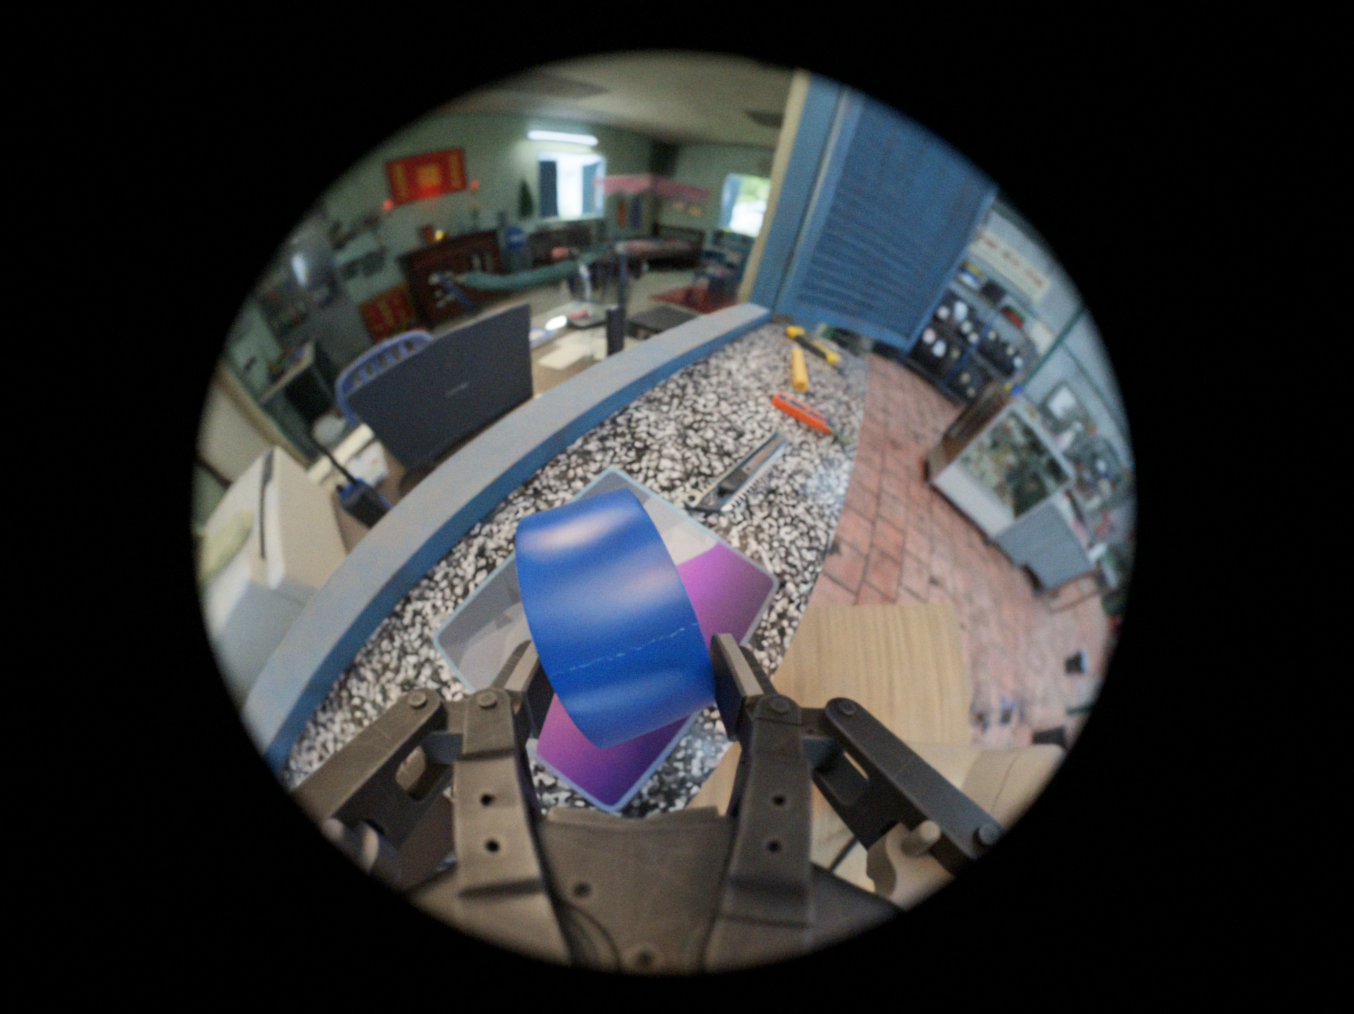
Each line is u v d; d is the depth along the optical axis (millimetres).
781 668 239
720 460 276
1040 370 1837
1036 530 1104
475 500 195
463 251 1986
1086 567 747
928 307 472
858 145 157
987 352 2285
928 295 446
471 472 203
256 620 107
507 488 222
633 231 4036
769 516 247
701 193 3257
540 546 88
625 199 3292
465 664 151
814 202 278
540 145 1609
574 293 3006
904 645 255
